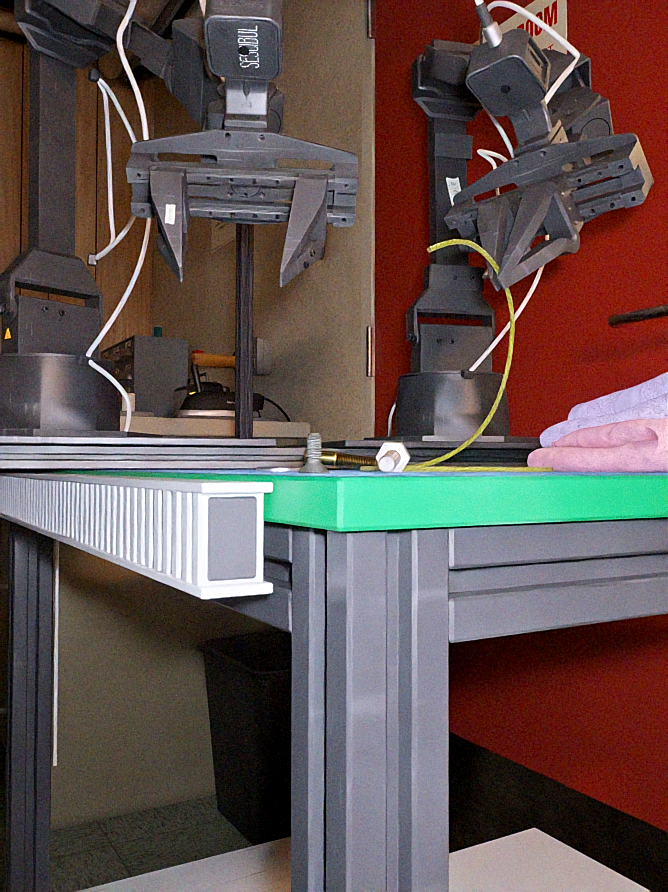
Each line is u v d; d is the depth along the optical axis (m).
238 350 1.138
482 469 0.490
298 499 0.302
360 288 1.869
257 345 2.256
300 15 2.155
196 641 1.896
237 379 1.137
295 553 0.325
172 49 0.655
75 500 0.496
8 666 0.988
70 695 1.749
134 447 0.672
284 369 2.208
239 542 0.316
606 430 0.512
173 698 1.865
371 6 1.829
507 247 0.542
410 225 1.704
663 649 1.147
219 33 0.482
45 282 0.785
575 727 1.287
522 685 1.393
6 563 2.025
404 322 1.718
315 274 2.061
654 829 1.154
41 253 0.782
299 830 0.318
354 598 0.289
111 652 1.795
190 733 1.884
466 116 0.943
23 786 0.965
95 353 0.825
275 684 1.592
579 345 1.291
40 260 0.781
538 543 0.335
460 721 1.537
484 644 1.480
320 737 0.314
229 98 0.524
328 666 0.300
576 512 0.333
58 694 1.736
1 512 0.777
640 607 0.366
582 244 1.289
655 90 1.172
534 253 0.549
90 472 0.591
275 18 0.475
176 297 3.004
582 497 0.334
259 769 1.608
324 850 0.314
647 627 1.171
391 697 0.309
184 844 1.663
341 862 0.290
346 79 1.939
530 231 0.538
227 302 2.570
